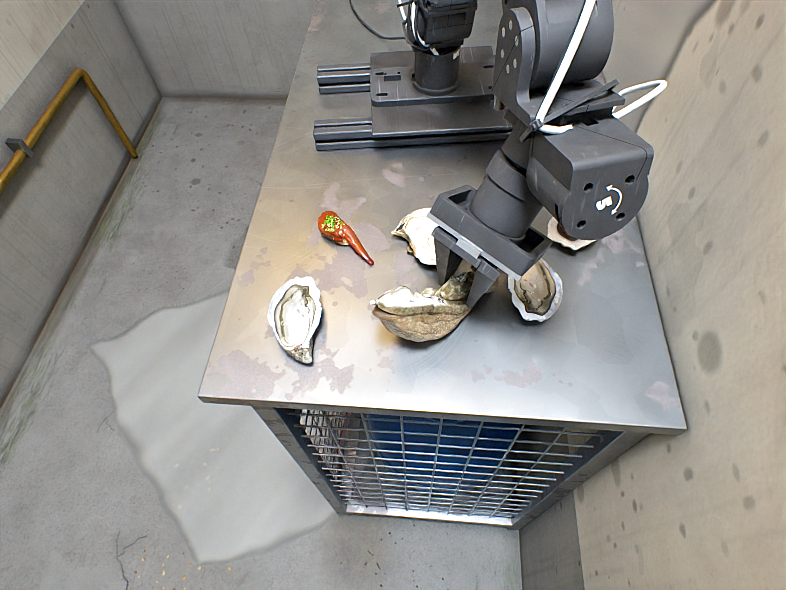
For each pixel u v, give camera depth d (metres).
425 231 0.593
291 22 1.905
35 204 1.561
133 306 1.648
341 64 0.758
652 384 0.499
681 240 0.509
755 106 0.403
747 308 0.400
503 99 0.371
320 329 0.547
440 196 0.430
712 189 0.458
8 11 1.438
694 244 0.483
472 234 0.426
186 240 1.791
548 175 0.343
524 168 0.391
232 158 2.014
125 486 1.339
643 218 0.602
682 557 0.479
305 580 1.204
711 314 0.449
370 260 0.587
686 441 0.481
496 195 0.409
